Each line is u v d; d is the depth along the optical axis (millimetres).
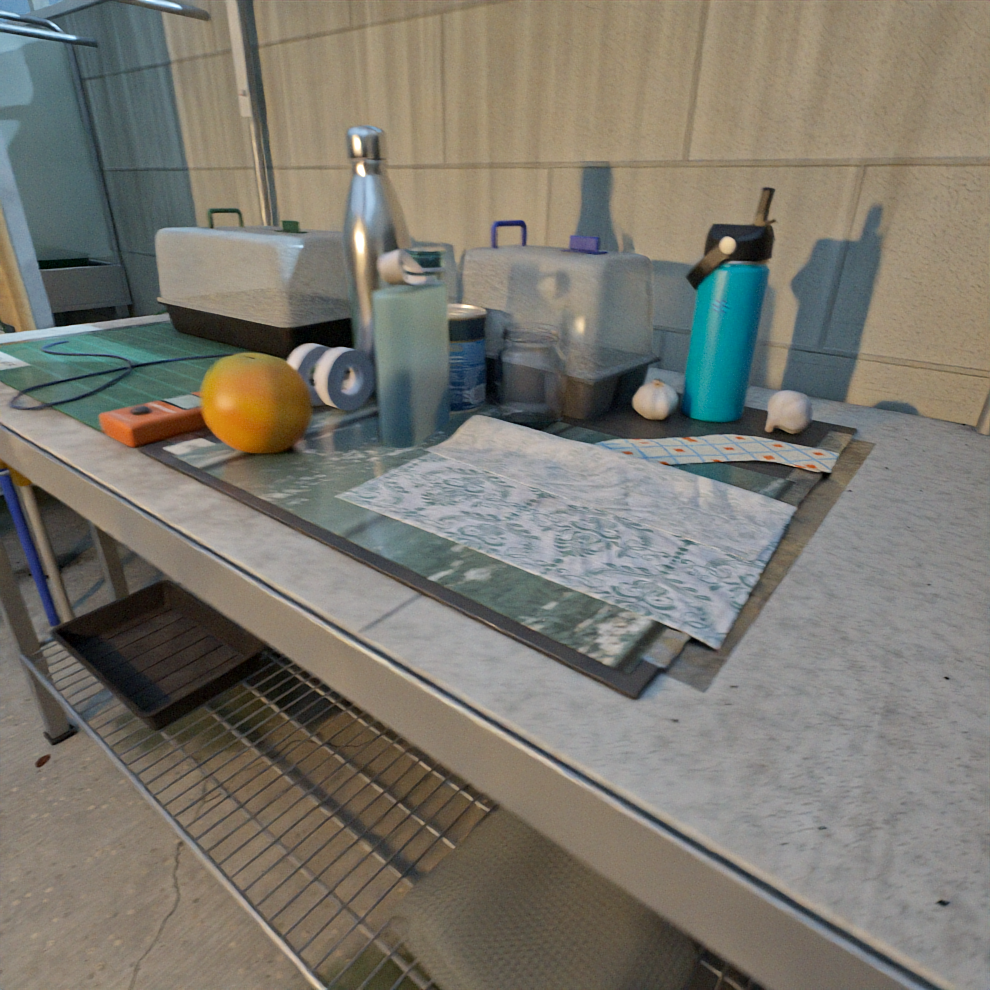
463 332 722
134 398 795
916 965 226
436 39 1058
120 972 970
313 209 1377
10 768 1303
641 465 594
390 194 722
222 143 1495
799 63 766
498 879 870
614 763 304
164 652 1269
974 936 235
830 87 756
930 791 292
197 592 506
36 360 957
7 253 1209
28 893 1075
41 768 1305
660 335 987
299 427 617
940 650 384
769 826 275
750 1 776
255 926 1033
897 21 700
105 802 1236
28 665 1235
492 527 501
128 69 1631
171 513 527
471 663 366
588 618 398
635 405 753
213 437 677
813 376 872
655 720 329
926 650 384
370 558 461
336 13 1166
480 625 398
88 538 2154
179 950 999
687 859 267
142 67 1591
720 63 817
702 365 731
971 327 748
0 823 1191
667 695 345
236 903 1066
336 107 1241
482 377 767
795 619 410
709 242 690
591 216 993
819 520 535
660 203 921
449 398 751
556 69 950
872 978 229
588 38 907
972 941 234
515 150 1036
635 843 283
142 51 1569
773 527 509
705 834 271
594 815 294
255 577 450
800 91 775
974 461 663
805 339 863
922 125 716
